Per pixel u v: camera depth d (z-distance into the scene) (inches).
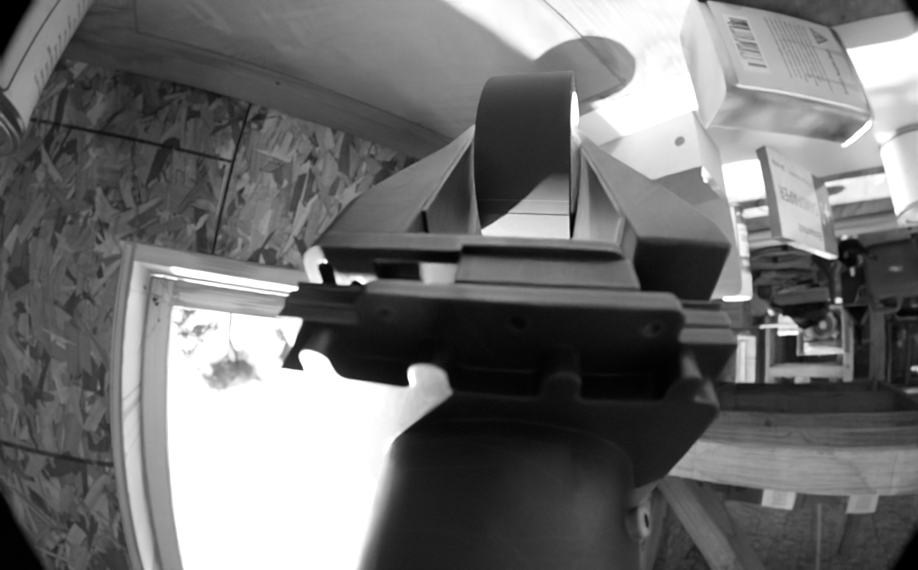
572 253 2.30
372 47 13.16
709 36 8.30
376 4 10.86
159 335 16.06
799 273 42.33
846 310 55.34
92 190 11.20
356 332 2.28
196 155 14.84
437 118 18.53
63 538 7.27
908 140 9.49
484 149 4.31
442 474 2.06
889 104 9.00
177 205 14.19
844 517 49.49
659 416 2.07
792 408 45.84
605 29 11.39
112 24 8.56
